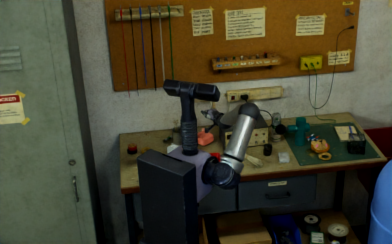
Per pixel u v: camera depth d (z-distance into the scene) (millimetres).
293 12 2955
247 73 3073
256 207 2849
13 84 2449
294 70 3106
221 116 2653
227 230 3203
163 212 2292
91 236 2863
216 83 3093
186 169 2170
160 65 2981
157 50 2942
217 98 2246
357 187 3550
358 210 3634
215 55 3000
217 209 2820
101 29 2869
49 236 2826
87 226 2832
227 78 3070
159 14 2772
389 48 3149
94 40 2889
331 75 3172
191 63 3001
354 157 2848
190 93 2196
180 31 2914
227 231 3196
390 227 2563
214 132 3122
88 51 2910
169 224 2299
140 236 3367
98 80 2988
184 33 2922
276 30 2987
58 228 2813
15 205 2719
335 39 3058
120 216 3392
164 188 2229
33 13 2326
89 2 2800
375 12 3041
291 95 3192
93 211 2840
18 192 2690
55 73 2454
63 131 2582
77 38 2841
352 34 3059
